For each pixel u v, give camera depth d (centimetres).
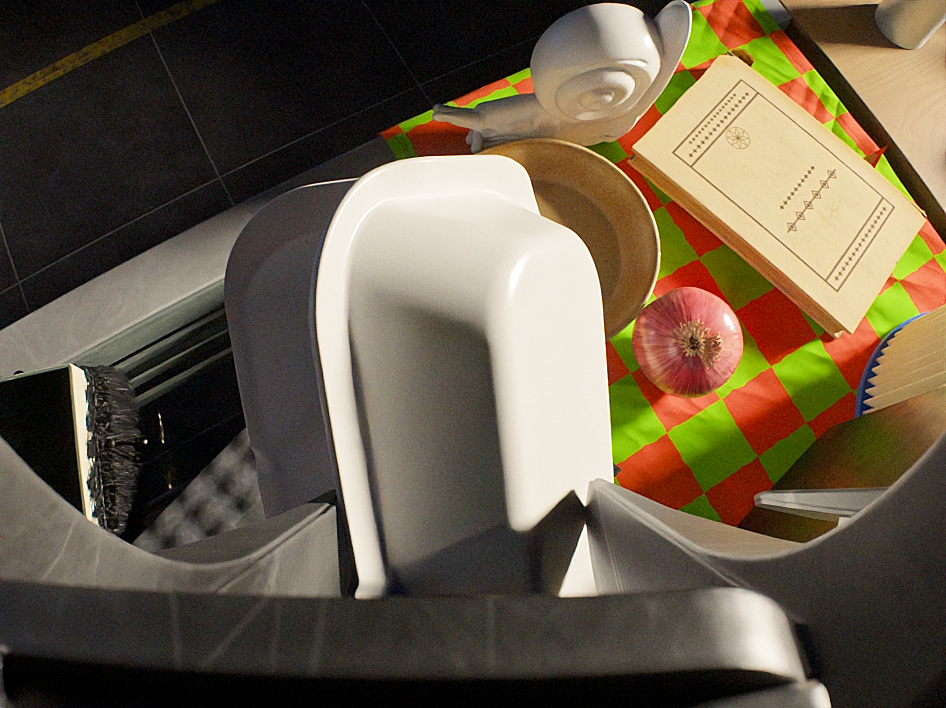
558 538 13.7
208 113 154.1
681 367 40.4
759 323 46.0
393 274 11.6
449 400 11.9
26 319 42.7
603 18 37.7
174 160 150.4
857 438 37.6
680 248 47.1
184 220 146.7
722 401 44.4
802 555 5.5
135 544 35.6
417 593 13.1
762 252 44.8
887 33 54.0
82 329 42.8
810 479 38.3
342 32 162.5
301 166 151.9
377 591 12.5
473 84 160.6
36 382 36.1
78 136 150.7
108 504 35.5
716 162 46.4
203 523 36.2
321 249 11.1
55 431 40.7
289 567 9.0
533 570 13.1
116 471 37.0
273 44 160.4
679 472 42.9
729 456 43.4
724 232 46.8
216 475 36.9
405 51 162.0
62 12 160.1
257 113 154.9
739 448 43.6
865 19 54.7
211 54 158.6
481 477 12.2
